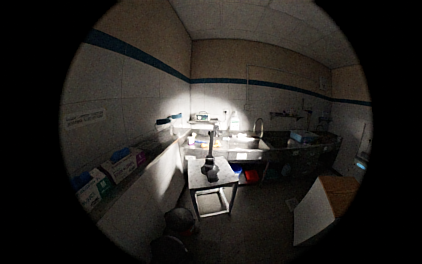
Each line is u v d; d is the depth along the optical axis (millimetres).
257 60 1512
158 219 608
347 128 933
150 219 503
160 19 513
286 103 1650
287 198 1095
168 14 577
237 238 635
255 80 1611
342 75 876
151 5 310
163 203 786
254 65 1545
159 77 802
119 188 217
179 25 887
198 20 920
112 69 299
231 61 1566
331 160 1228
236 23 977
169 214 681
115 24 166
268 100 1677
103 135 299
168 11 549
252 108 1741
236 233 708
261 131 1769
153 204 623
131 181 281
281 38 1085
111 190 187
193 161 1128
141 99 611
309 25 484
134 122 555
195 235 677
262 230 682
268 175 1588
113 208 229
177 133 952
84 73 133
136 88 539
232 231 744
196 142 1554
